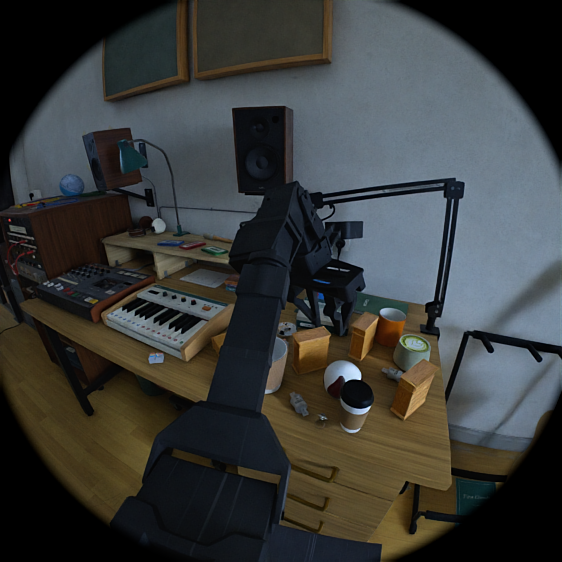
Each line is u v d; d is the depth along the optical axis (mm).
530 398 989
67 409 1341
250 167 846
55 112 1490
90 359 1379
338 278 326
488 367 1026
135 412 1374
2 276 2014
